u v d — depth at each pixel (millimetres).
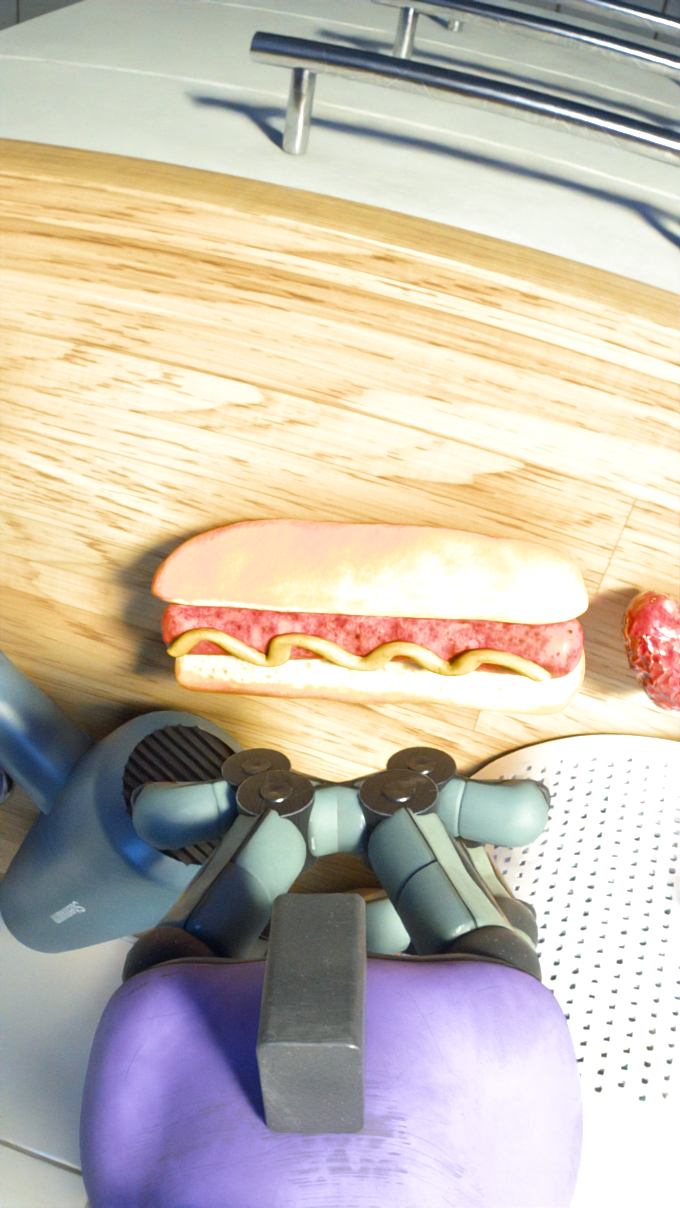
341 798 222
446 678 334
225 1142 150
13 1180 541
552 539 327
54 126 338
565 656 309
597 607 343
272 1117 144
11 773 438
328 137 358
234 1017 163
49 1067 584
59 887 447
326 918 153
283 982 143
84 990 616
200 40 440
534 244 315
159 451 345
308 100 323
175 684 440
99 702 465
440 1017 163
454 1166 150
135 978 178
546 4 815
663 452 290
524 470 310
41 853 452
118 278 295
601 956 320
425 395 300
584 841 353
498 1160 156
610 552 324
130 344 314
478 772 420
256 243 275
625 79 511
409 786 222
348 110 389
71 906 452
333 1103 141
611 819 356
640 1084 291
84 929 472
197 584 334
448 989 168
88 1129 170
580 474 305
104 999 614
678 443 286
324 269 276
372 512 341
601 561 328
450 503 329
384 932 247
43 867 453
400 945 250
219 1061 158
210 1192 147
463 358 287
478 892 198
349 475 332
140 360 318
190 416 330
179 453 344
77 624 428
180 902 199
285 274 281
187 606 346
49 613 428
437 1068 157
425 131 379
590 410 287
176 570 337
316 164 336
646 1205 268
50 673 459
